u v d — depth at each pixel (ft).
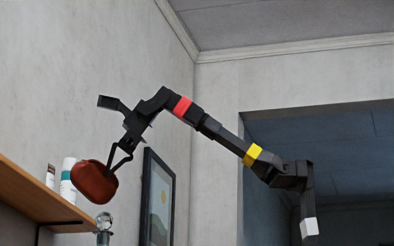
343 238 20.881
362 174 18.967
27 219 7.377
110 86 9.712
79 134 8.707
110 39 9.834
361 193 20.338
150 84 11.179
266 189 18.656
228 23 12.540
